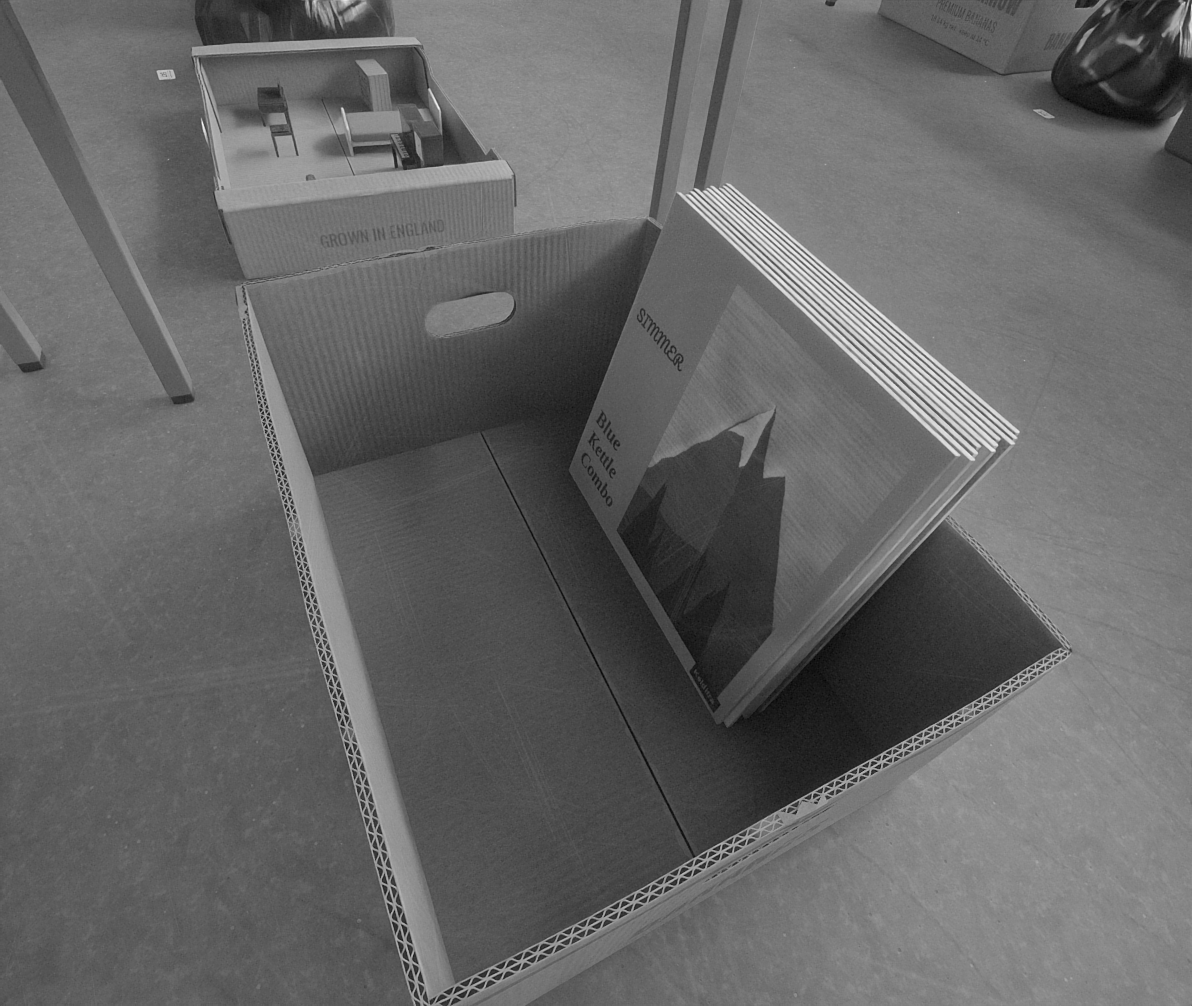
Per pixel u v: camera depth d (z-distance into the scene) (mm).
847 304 462
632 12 1887
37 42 1401
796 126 1461
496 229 1037
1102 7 1625
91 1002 433
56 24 1472
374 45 1268
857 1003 467
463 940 465
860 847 532
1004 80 1784
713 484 548
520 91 1455
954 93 1685
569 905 484
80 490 687
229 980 446
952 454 376
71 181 582
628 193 1199
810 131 1450
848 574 444
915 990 475
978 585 431
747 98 1542
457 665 593
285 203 885
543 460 759
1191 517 799
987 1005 473
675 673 606
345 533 673
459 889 484
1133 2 1581
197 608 615
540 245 638
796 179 1293
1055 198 1339
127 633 594
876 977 478
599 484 698
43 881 472
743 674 542
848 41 1886
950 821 551
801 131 1446
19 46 508
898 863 527
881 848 533
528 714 571
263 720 556
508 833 511
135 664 577
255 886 481
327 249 952
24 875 473
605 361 788
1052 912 514
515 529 694
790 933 491
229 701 563
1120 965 496
